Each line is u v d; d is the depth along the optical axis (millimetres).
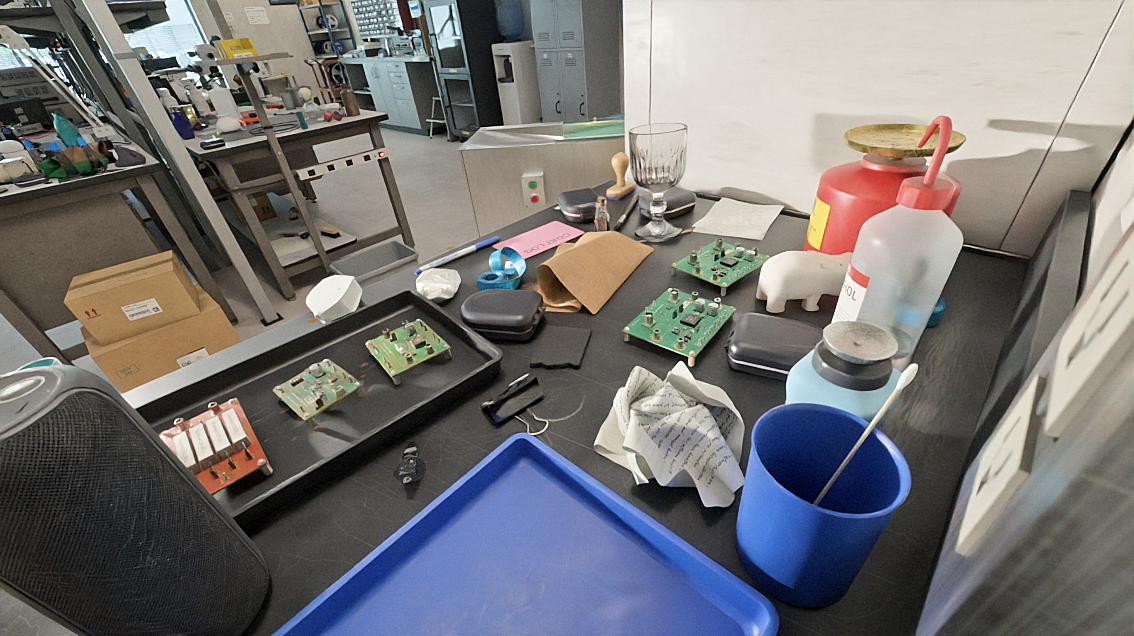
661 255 632
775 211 712
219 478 349
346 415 416
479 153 1768
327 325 508
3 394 189
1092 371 71
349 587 271
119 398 210
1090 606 70
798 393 303
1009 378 309
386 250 2628
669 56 744
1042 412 90
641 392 363
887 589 263
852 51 576
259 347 526
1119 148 474
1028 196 525
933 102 545
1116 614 68
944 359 416
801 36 606
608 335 489
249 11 6775
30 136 2902
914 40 531
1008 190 535
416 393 433
